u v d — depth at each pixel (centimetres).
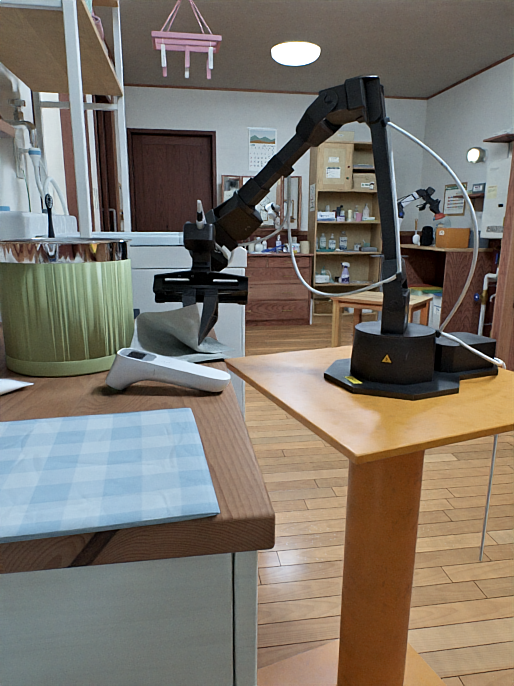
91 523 32.7
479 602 142.7
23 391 59.5
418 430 60.2
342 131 506.5
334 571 155.1
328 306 548.0
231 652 37.8
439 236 445.0
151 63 432.3
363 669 88.2
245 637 37.9
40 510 34.1
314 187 519.8
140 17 336.3
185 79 479.3
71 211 293.5
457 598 144.2
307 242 515.5
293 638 129.8
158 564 35.1
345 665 91.2
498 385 77.5
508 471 219.1
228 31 359.7
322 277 541.6
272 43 382.9
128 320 70.5
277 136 527.4
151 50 400.0
